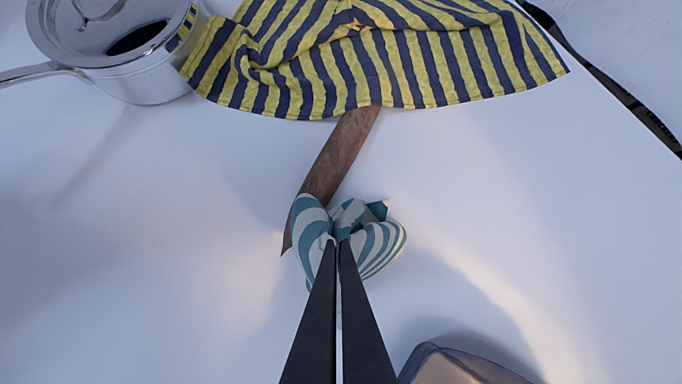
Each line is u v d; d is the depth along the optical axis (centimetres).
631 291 36.8
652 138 42.5
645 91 42.8
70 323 35.5
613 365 34.6
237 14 47.6
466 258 37.8
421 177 40.7
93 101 43.7
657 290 36.9
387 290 36.7
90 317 35.7
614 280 37.2
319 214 15.9
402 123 43.0
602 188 40.4
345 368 5.4
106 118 42.9
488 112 43.5
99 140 42.0
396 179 40.6
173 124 42.7
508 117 43.3
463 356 28.4
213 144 41.9
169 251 37.9
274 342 35.1
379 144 42.0
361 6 44.5
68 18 35.4
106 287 36.6
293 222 17.7
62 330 35.3
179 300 36.3
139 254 37.7
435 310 36.1
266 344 35.0
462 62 45.4
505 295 36.6
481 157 41.6
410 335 35.3
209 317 35.8
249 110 42.9
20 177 40.4
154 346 34.9
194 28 38.3
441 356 34.4
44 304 36.1
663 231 38.9
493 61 45.4
